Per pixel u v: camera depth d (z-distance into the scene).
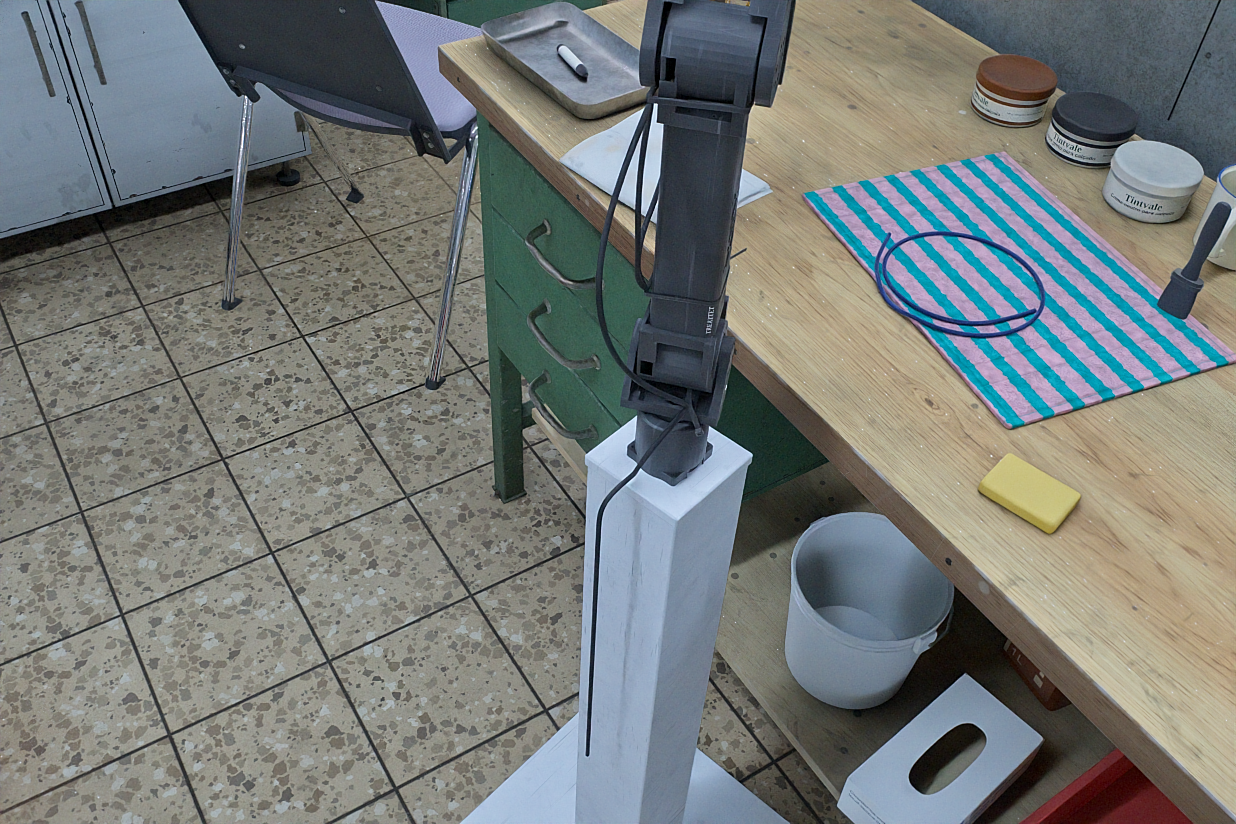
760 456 1.529
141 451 2.097
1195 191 1.310
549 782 1.663
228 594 1.884
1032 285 1.164
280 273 2.478
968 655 1.614
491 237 1.648
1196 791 0.792
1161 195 1.231
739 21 0.699
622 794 1.312
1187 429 1.033
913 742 1.430
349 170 2.766
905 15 1.593
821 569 1.594
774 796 1.676
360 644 1.828
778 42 0.693
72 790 1.635
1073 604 0.890
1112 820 1.434
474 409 2.211
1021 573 0.909
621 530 1.005
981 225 1.234
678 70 0.711
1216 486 0.985
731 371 1.365
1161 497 0.973
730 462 0.980
